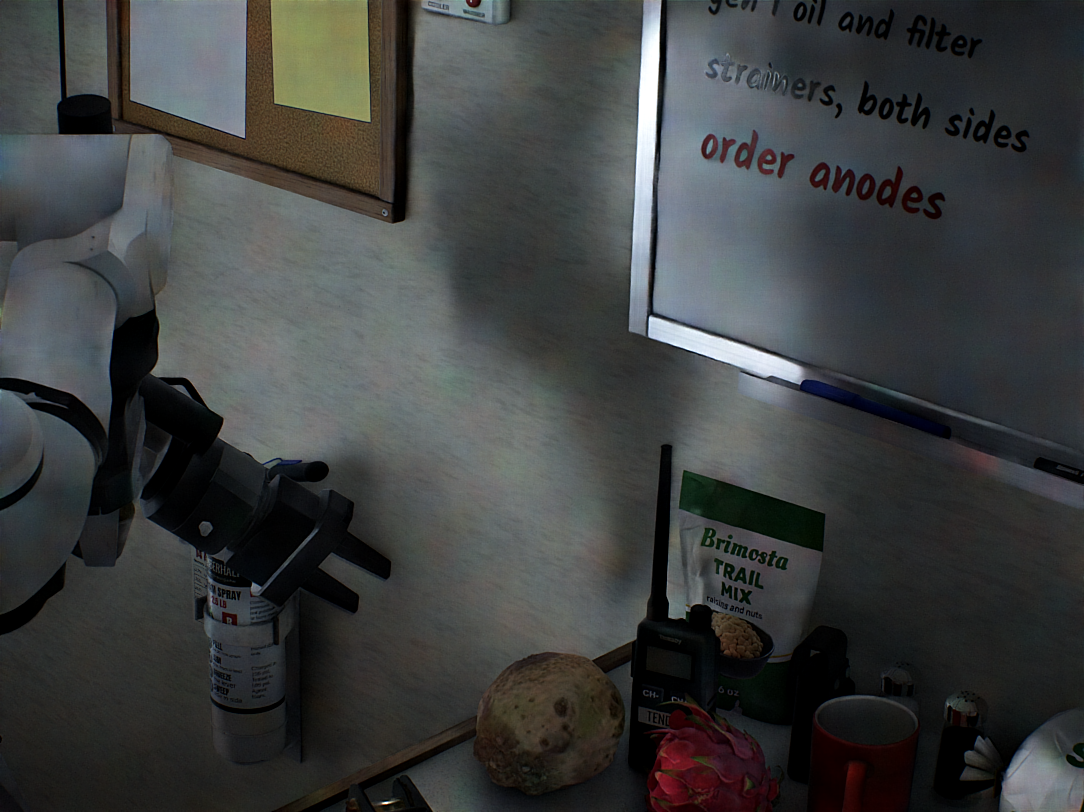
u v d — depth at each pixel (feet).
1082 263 5.483
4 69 8.453
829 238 5.987
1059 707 5.884
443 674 7.534
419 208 7.086
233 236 7.744
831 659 5.782
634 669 5.851
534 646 7.200
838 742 5.485
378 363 7.388
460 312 7.070
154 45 7.721
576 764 5.673
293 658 8.058
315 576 6.510
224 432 8.036
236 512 6.230
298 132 7.320
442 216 7.025
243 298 7.786
